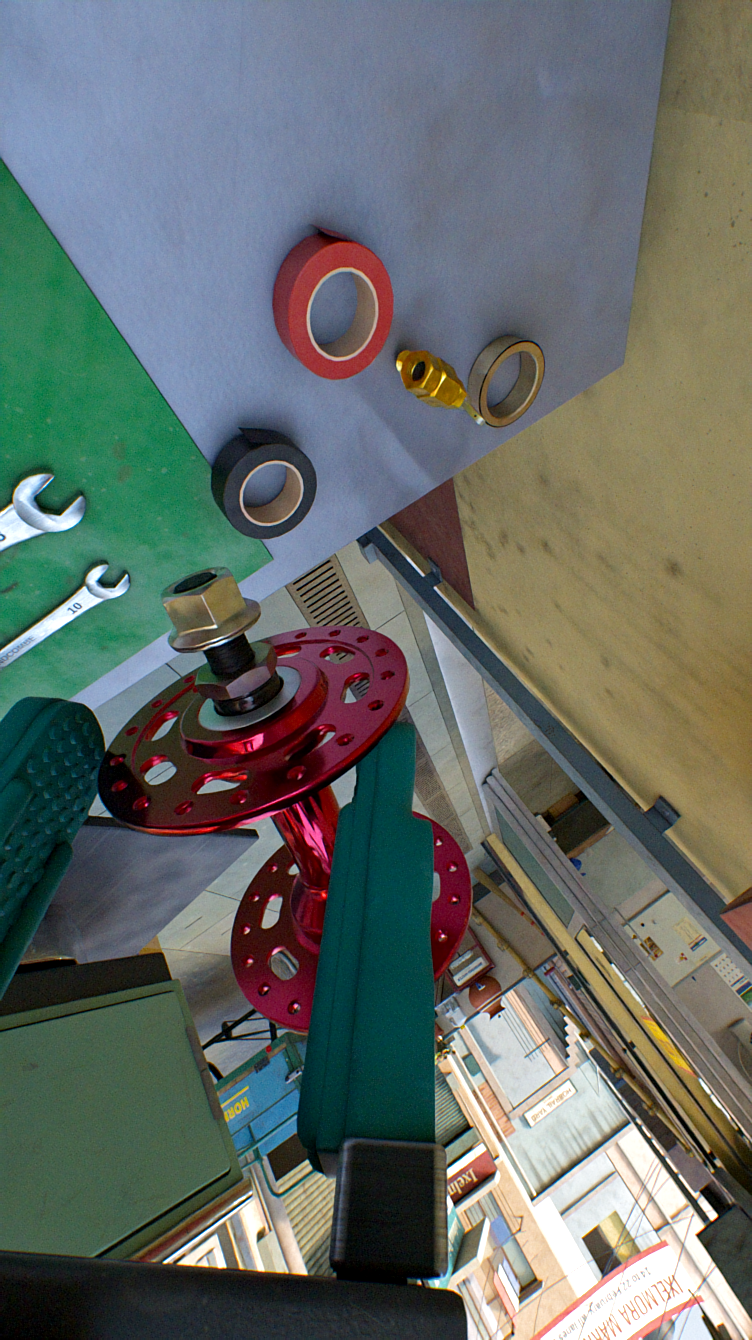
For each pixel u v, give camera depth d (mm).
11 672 315
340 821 98
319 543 371
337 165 233
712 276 332
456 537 980
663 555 521
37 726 110
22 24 168
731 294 329
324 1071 70
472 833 4149
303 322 251
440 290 293
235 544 334
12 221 193
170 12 181
